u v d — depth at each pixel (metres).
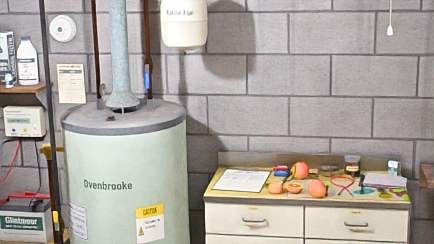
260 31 3.192
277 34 3.183
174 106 3.065
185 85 3.310
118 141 2.740
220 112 3.315
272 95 3.259
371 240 2.900
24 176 3.565
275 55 3.209
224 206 2.968
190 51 3.267
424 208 3.266
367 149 3.243
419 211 3.273
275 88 3.244
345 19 3.117
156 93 3.346
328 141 3.264
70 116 2.911
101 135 2.735
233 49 3.232
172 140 2.866
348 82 3.182
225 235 3.002
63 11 3.322
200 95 3.315
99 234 2.848
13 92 3.245
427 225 3.282
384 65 3.138
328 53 3.167
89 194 2.821
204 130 3.350
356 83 3.177
